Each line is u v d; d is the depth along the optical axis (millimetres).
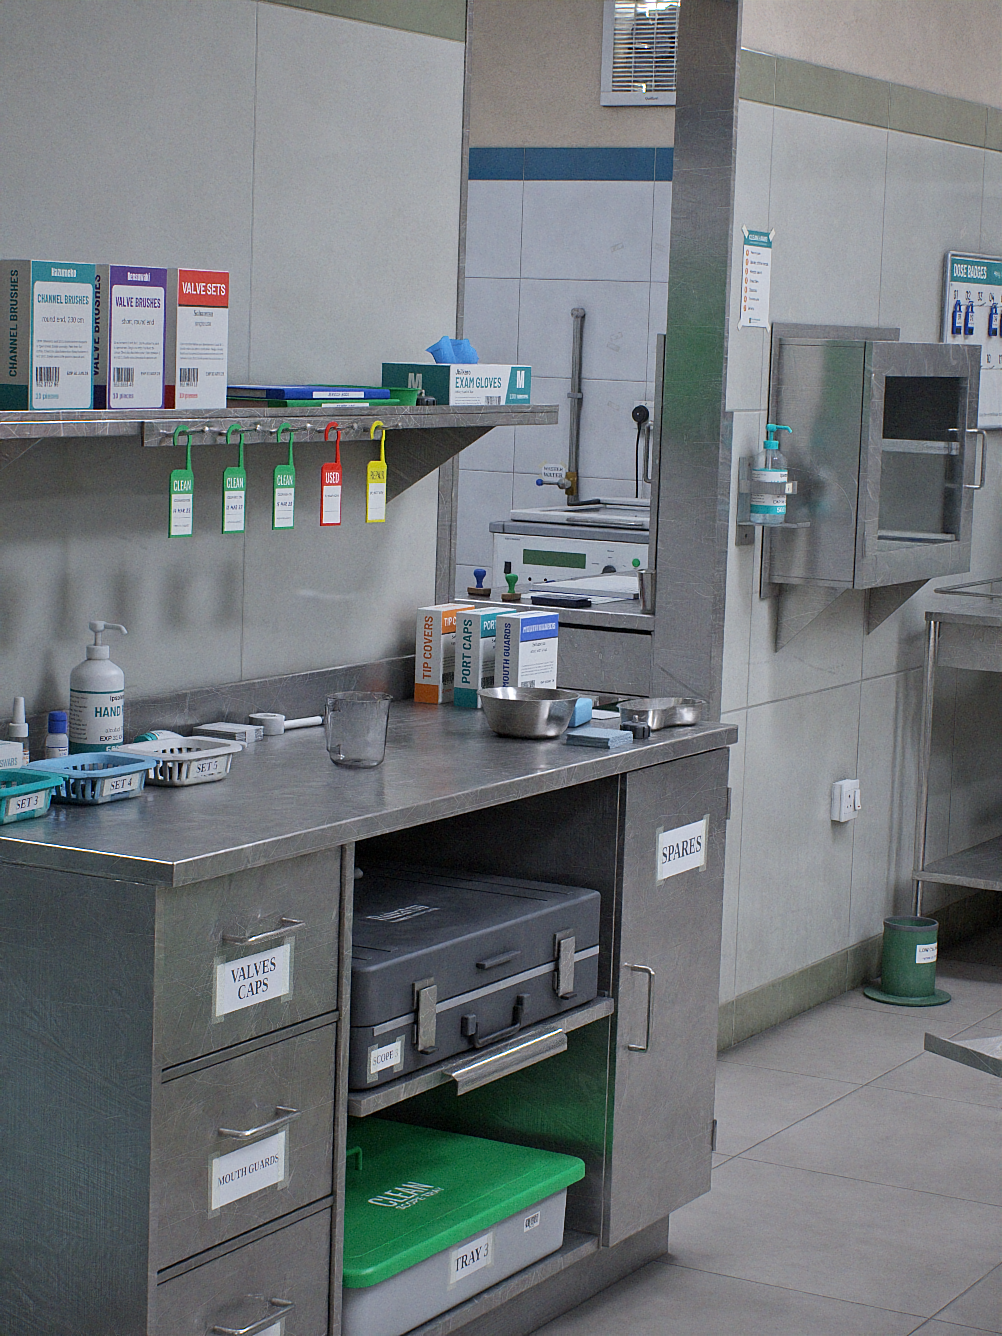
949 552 6144
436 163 4579
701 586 5627
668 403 5629
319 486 4363
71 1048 3265
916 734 6652
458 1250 3897
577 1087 4239
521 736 4202
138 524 3973
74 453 3836
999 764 7172
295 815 3495
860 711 6340
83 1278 3284
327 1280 3589
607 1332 4184
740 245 5593
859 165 6071
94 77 3804
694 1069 4445
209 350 3807
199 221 4036
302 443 4313
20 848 3274
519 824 4250
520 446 8930
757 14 5583
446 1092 4352
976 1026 6136
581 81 8726
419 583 4645
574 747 4144
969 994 6436
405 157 4496
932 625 6431
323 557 4390
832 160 5945
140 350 3670
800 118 5787
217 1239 3366
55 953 3265
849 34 5980
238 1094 3378
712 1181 4947
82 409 3584
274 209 4195
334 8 4286
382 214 4452
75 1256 3288
